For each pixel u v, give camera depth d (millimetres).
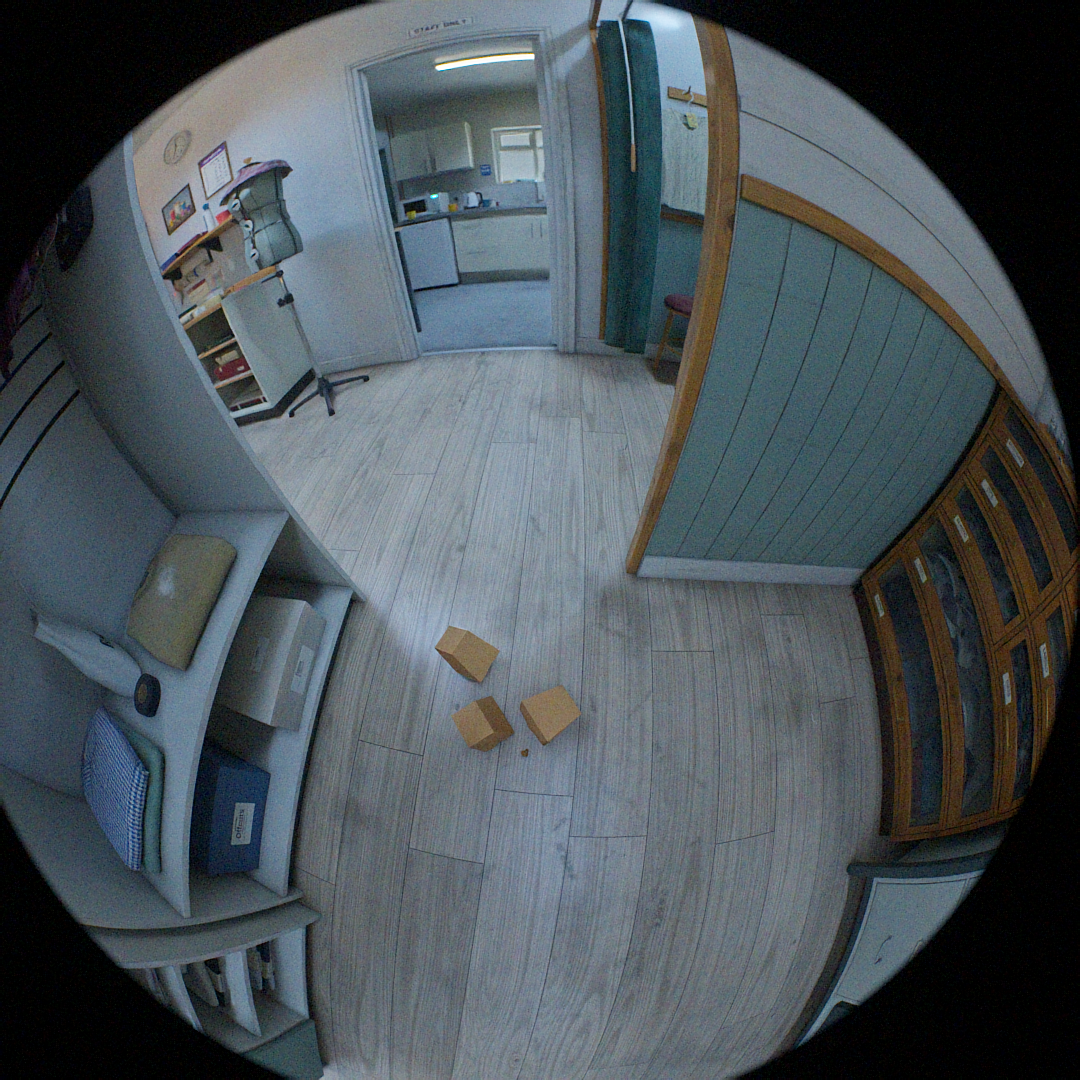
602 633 891
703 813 595
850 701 654
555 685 826
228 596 531
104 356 259
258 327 1378
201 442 480
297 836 603
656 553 881
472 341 2018
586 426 1384
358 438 1487
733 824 561
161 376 340
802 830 491
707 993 246
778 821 530
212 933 178
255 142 499
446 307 2601
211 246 986
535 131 1790
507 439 1367
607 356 1774
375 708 816
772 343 376
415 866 581
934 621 428
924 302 153
